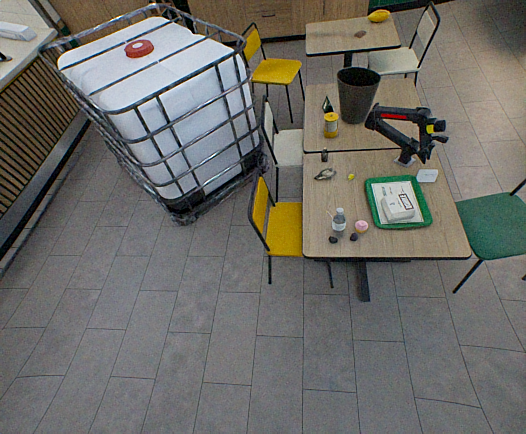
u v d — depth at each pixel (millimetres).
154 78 2035
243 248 2540
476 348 1919
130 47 2239
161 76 2039
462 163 2774
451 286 2153
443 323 2021
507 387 1808
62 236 2860
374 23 2921
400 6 4510
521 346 1910
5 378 2190
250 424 1831
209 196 2792
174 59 2153
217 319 2222
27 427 2008
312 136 2117
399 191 1750
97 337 2257
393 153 1930
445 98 3317
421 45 3971
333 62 4004
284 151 2491
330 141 2065
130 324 2283
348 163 1929
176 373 2046
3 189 2741
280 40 4487
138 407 1959
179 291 2388
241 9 4129
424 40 2829
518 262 2197
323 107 2260
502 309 2031
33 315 2427
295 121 3411
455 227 1580
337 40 2827
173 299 2356
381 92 2301
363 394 1848
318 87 2438
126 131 1978
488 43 3771
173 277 2466
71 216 2993
